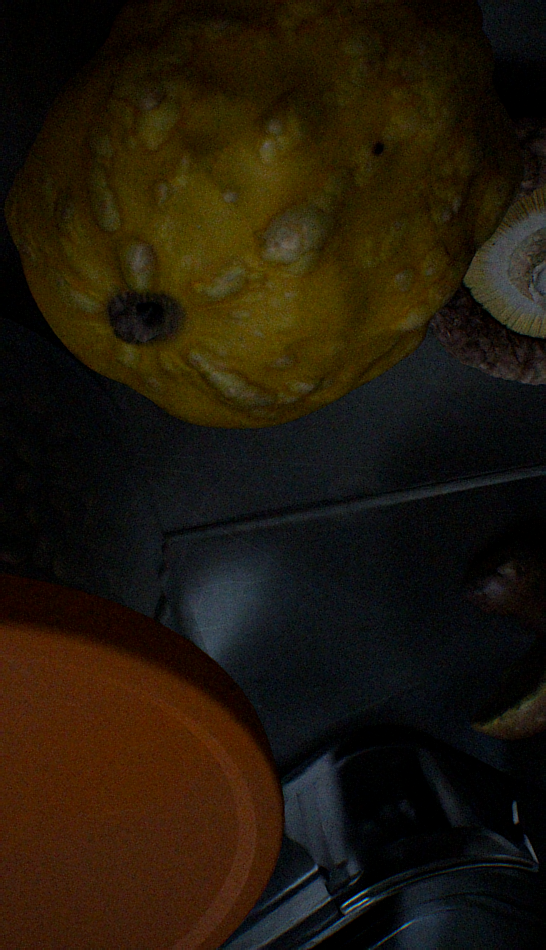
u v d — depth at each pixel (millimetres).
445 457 281
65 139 169
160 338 175
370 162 164
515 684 287
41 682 172
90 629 168
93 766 186
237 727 185
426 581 306
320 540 289
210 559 285
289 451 270
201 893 215
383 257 171
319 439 270
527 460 288
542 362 241
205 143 160
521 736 282
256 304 169
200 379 180
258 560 288
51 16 200
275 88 161
